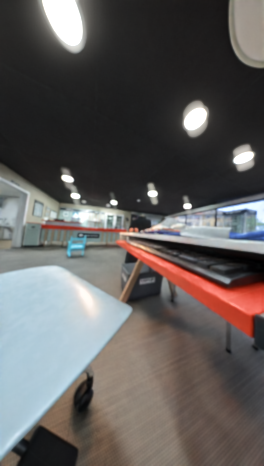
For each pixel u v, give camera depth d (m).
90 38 0.679
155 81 0.855
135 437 0.276
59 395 0.100
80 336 0.158
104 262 1.808
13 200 4.357
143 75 0.826
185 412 0.319
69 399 0.332
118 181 2.582
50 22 0.630
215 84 0.855
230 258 0.163
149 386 0.369
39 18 0.623
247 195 3.023
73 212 5.094
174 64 0.765
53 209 4.433
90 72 0.825
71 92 0.951
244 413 0.322
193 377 0.398
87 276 1.224
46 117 1.177
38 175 2.489
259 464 0.251
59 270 0.419
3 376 0.115
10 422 0.085
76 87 0.916
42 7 0.589
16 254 2.034
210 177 2.201
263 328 0.062
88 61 0.772
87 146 1.554
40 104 1.056
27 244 2.818
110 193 3.423
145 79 0.847
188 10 0.579
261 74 0.789
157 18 0.605
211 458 0.255
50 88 0.930
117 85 0.890
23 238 2.894
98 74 0.832
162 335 0.557
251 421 0.309
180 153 1.596
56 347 0.143
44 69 0.822
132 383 0.374
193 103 0.985
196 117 1.098
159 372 0.408
